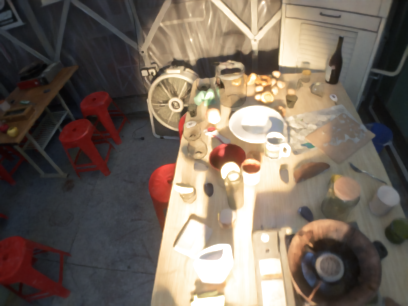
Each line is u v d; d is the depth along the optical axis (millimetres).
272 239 747
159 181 1454
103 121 2216
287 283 655
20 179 2305
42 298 1479
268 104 1311
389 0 1012
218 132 1218
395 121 1748
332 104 1257
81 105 2174
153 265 1568
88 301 1445
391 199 806
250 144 1150
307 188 949
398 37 1609
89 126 1942
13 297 1494
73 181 2175
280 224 869
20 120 1643
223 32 3251
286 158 1064
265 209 919
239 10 2993
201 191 1016
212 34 3288
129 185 2050
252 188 990
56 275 1586
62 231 1830
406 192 1616
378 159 981
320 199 907
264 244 740
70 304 1440
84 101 2218
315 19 1310
